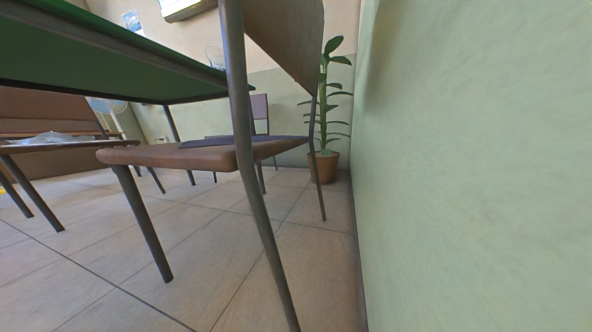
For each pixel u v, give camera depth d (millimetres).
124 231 633
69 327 319
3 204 947
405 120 138
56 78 518
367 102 396
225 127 1689
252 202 187
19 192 1153
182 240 567
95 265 471
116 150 247
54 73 477
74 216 769
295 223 643
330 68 1157
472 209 63
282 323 312
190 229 630
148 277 424
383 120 219
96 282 416
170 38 1505
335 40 736
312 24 309
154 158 209
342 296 358
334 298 354
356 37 1041
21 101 709
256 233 590
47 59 392
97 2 1630
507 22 53
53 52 361
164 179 1345
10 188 695
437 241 84
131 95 772
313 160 541
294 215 703
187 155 187
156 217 731
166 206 839
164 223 679
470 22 69
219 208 795
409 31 140
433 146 93
